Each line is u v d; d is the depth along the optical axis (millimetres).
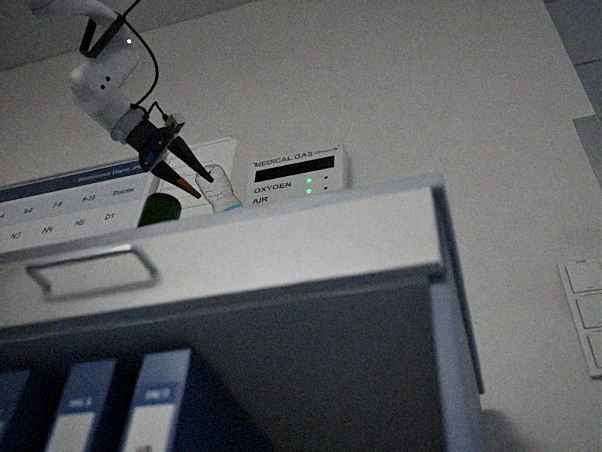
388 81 1599
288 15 2031
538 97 1381
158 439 525
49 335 614
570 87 1372
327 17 1940
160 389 561
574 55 2294
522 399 924
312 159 1399
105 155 1767
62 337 616
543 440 875
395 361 627
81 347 630
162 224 663
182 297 570
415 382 660
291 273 550
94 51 1025
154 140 1117
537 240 1115
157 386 564
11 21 2276
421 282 523
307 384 673
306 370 649
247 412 733
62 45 2345
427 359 622
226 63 1931
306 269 548
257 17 2090
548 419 892
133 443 530
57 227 1571
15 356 649
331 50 1794
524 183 1218
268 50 1907
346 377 657
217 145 1630
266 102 1705
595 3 2137
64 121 1988
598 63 2317
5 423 588
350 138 1482
